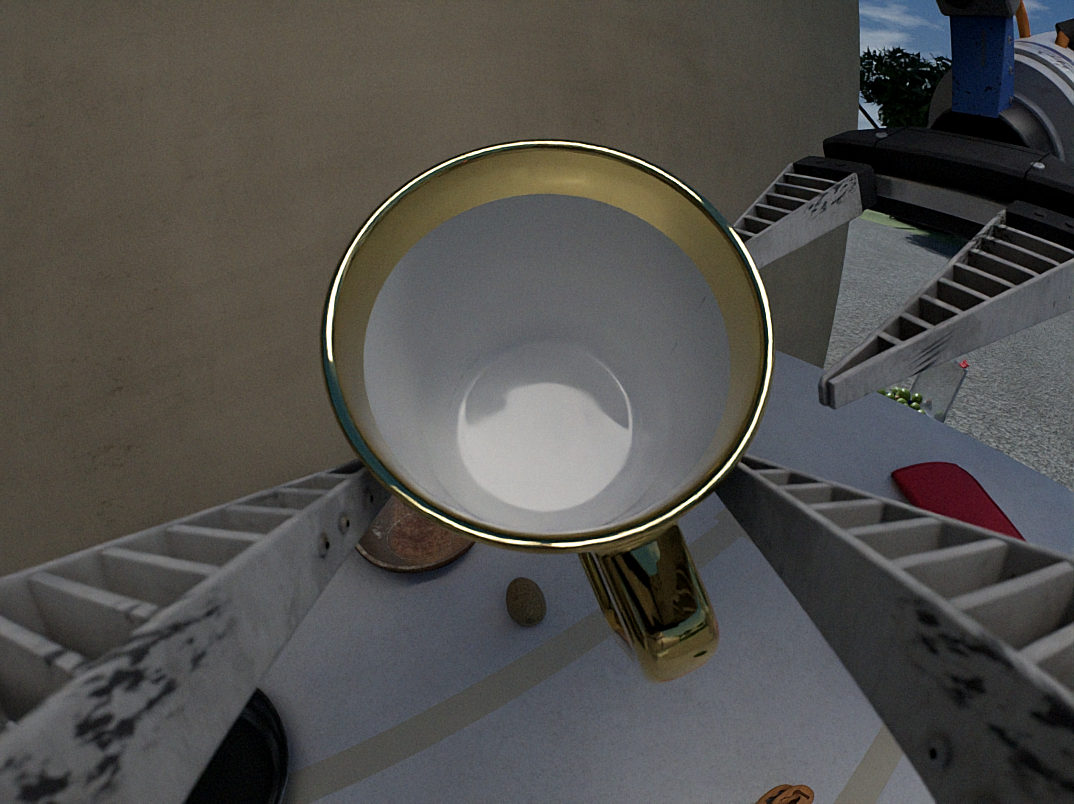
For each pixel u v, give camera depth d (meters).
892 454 0.693
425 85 0.545
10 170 0.265
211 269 0.483
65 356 0.392
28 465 0.387
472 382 0.167
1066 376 2.427
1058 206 0.089
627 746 0.364
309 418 0.645
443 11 0.504
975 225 0.128
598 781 0.337
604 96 0.716
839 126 1.239
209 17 0.342
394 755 0.356
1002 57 0.098
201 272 0.477
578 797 0.325
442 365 0.156
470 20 0.532
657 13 0.693
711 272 0.098
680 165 0.887
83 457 0.442
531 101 0.646
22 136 0.259
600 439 0.162
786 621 0.461
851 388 0.098
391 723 0.385
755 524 0.075
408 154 0.578
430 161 0.601
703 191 0.959
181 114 0.380
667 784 0.329
